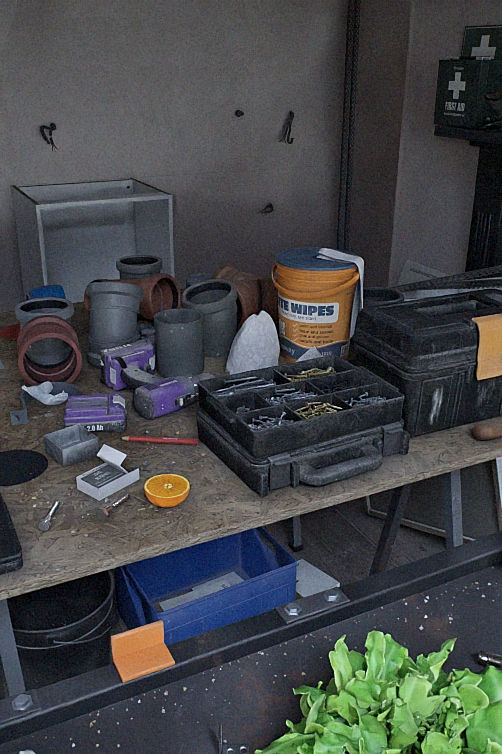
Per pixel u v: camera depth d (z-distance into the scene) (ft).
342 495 3.991
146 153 12.247
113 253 12.411
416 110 10.232
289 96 13.025
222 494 3.974
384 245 13.474
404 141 10.575
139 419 4.795
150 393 4.723
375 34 12.662
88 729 2.509
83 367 5.597
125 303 5.533
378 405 4.195
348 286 5.388
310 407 4.231
